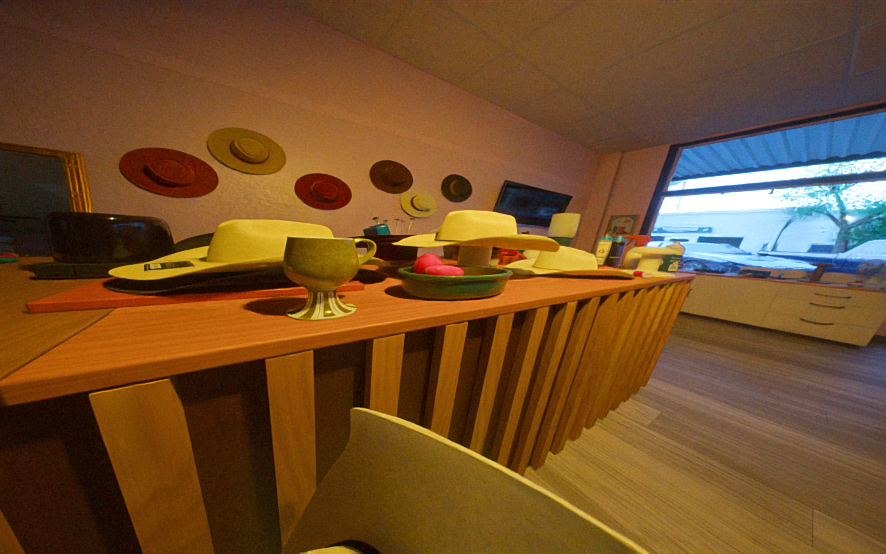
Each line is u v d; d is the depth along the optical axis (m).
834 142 3.118
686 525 0.617
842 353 1.763
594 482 0.718
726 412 1.057
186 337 0.232
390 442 0.186
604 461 0.789
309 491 0.312
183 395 0.227
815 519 0.645
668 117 2.349
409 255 0.891
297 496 0.305
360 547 0.134
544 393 0.602
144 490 0.216
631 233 3.266
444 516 0.125
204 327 0.257
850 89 1.840
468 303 0.403
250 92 1.402
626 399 1.086
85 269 0.445
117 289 0.331
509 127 2.432
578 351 0.634
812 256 5.933
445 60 1.734
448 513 0.124
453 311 0.355
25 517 0.196
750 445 0.882
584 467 0.765
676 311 1.106
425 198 2.046
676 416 1.017
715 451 0.849
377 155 1.868
